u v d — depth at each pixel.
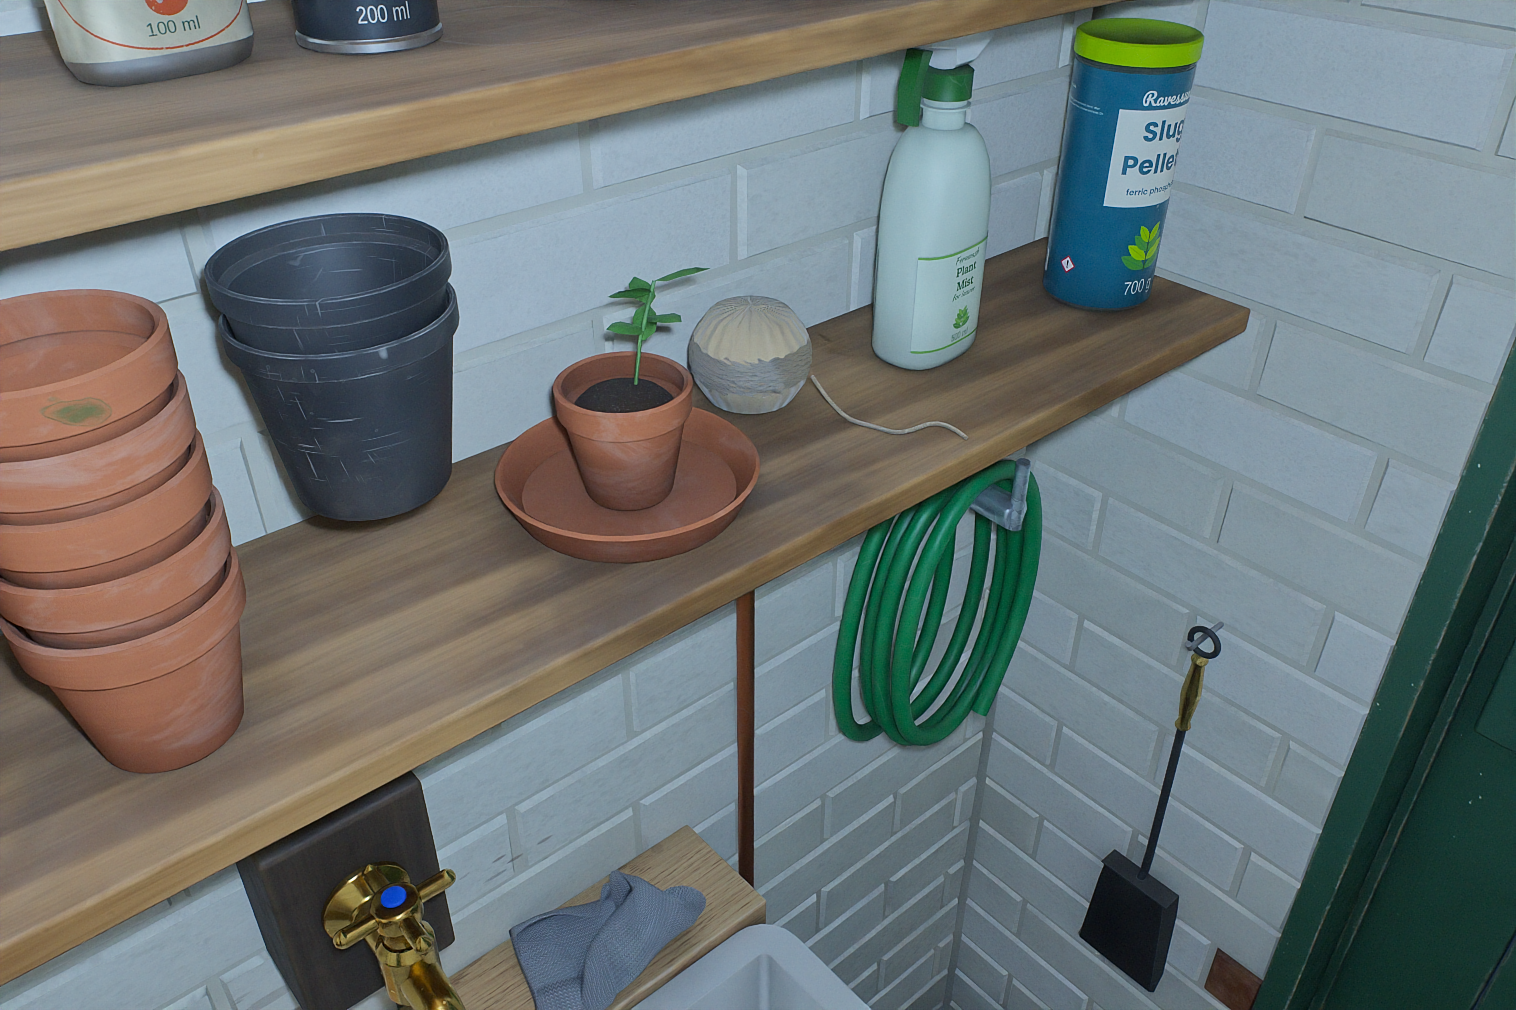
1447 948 1.137
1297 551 0.998
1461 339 0.836
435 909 0.773
